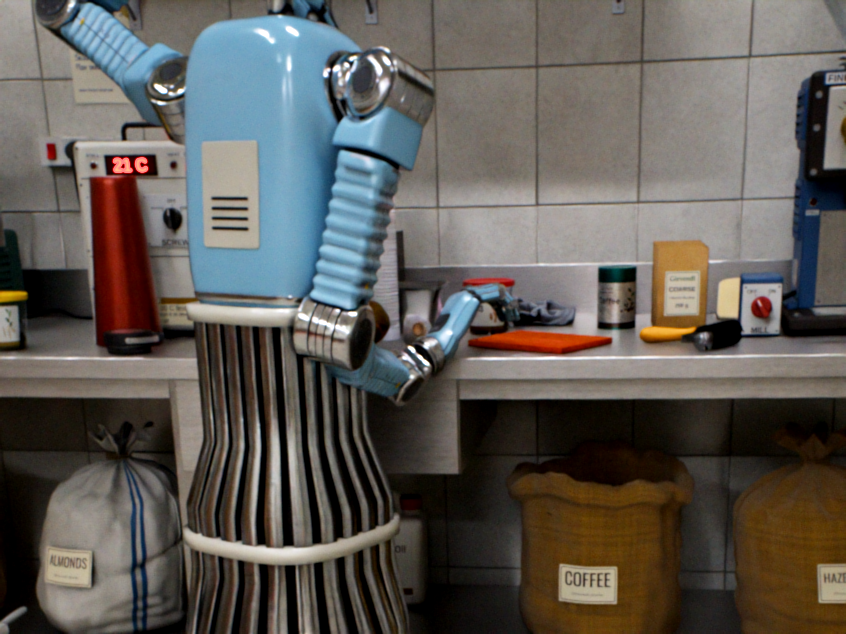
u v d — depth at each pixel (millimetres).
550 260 2811
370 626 2055
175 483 2822
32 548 3181
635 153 2725
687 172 2722
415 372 2168
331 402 1993
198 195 1949
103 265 2451
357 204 1843
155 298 2507
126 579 2663
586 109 2712
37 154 2895
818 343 2315
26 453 3109
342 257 1857
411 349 2203
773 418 2847
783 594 2500
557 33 2678
